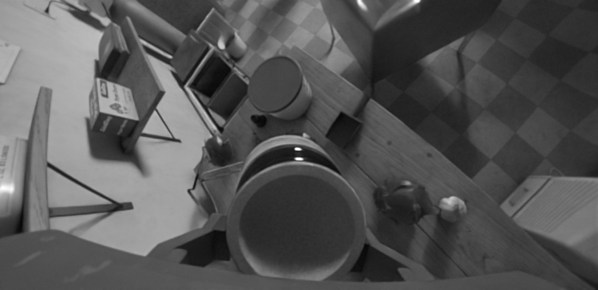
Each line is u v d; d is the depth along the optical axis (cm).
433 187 36.3
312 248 8.1
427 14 59.7
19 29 48.4
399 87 121.2
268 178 7.1
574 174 72.1
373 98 125.0
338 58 143.2
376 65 81.8
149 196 49.0
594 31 74.2
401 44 71.9
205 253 7.9
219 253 8.4
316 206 8.3
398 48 74.0
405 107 118.1
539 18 85.3
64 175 25.7
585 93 73.3
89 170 40.5
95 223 33.5
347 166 44.7
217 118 117.7
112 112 44.1
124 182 46.1
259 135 57.3
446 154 104.4
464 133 101.2
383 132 42.2
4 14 47.9
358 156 43.9
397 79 122.3
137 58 58.2
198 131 99.3
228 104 129.4
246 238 7.5
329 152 47.1
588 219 42.6
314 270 7.6
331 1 85.3
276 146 11.9
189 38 128.9
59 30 66.3
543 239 50.6
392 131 41.3
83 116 49.7
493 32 97.6
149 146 63.6
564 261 48.6
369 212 41.2
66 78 53.4
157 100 48.8
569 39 78.1
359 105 42.4
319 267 7.6
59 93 47.3
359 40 78.3
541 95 83.0
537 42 85.3
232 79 116.2
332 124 45.0
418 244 35.9
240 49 180.6
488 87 97.3
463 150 100.4
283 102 42.3
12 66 38.7
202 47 119.5
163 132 75.9
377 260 7.9
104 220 35.4
